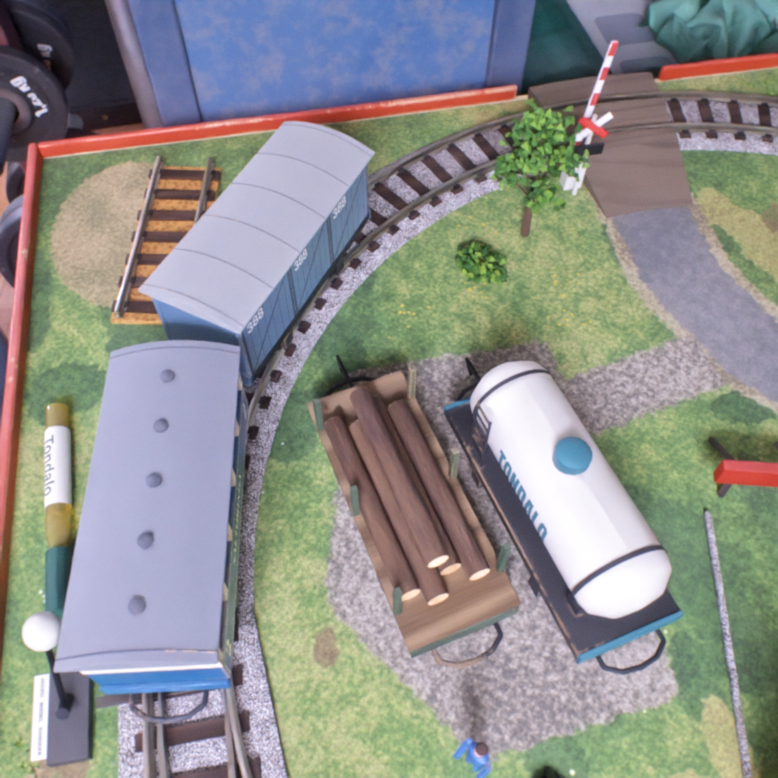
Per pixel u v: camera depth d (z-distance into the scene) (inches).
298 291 16.41
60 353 17.87
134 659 10.94
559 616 13.57
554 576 13.96
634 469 16.20
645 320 18.33
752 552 15.22
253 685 13.76
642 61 38.50
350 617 14.54
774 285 18.88
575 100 22.00
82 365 17.69
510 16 23.11
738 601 14.70
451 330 18.20
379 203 20.28
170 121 23.93
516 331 18.17
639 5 41.13
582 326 18.24
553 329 18.20
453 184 20.43
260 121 21.72
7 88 30.42
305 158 16.60
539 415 13.76
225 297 14.60
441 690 13.84
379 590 14.82
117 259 19.43
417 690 13.85
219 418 13.27
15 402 16.75
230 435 13.17
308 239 15.64
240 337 14.80
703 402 17.09
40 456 16.34
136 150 21.62
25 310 18.25
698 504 15.78
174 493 12.35
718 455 16.38
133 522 12.07
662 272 19.13
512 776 13.10
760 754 13.27
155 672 12.11
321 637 14.35
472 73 24.86
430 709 13.68
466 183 20.67
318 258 16.72
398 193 20.48
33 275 19.15
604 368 17.59
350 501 14.63
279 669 14.05
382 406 15.35
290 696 13.80
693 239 19.72
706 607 14.64
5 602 14.70
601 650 13.23
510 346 17.94
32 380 17.47
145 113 34.17
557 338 18.06
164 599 11.43
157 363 13.70
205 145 21.73
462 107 22.59
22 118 31.48
